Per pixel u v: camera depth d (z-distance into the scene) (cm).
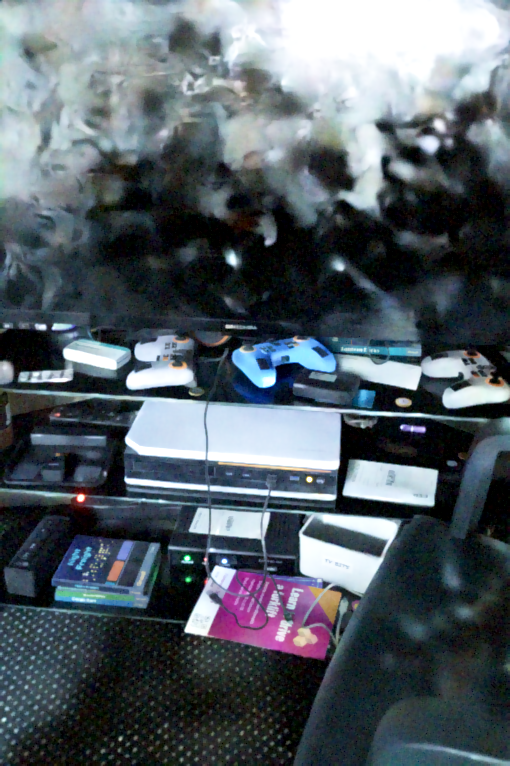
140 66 100.4
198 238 110.3
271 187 106.0
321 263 110.3
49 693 126.5
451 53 96.2
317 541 141.1
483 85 97.5
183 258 111.9
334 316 113.7
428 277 109.7
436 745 51.0
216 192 107.1
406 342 131.8
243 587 140.6
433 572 92.0
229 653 135.2
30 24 99.3
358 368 124.6
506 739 50.7
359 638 83.7
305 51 97.7
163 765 114.7
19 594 140.6
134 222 110.1
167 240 110.9
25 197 109.9
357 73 98.3
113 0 97.1
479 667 79.6
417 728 52.5
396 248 108.2
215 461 123.5
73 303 116.8
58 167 107.5
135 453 124.9
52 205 110.1
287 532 150.8
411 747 51.7
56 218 110.9
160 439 126.0
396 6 94.3
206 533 150.2
